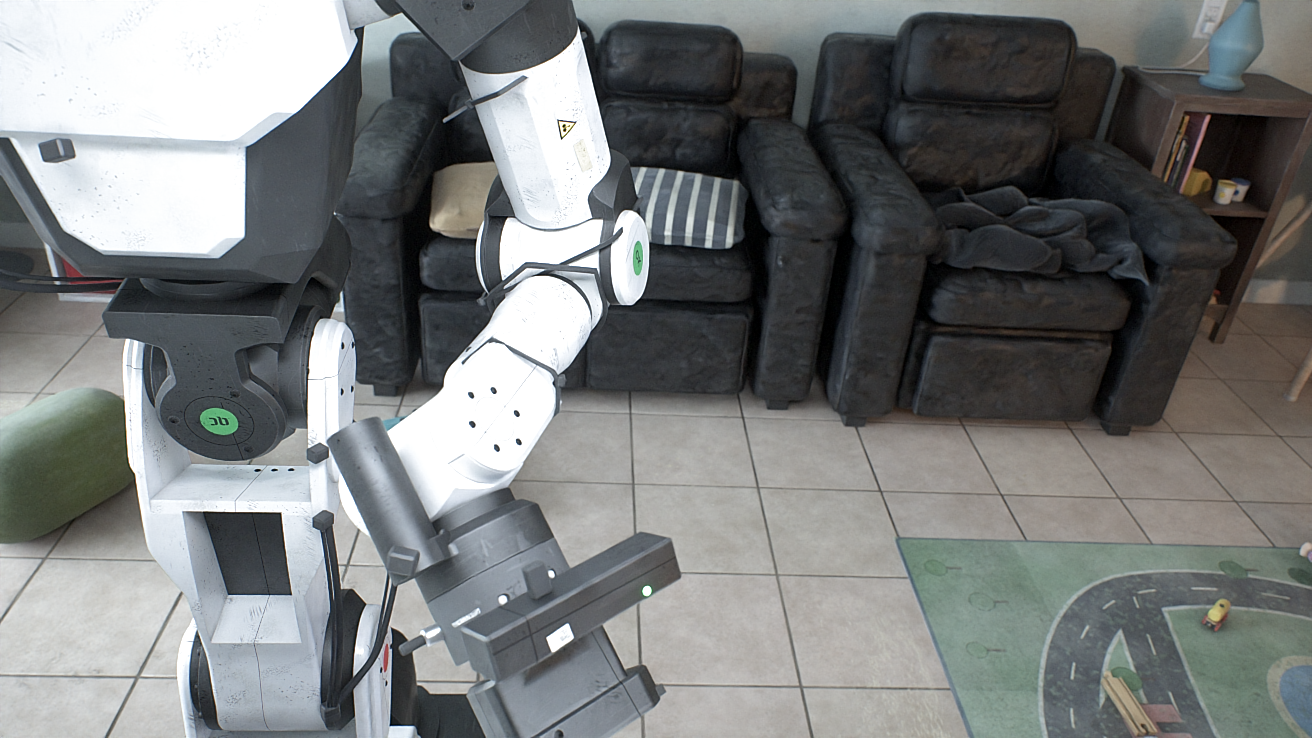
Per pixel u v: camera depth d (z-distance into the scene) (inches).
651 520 87.85
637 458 95.77
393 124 100.89
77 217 25.42
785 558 84.71
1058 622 79.94
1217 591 84.54
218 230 25.88
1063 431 105.34
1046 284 94.39
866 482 94.99
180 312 28.87
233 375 30.41
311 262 32.76
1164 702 73.42
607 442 97.74
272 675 37.10
